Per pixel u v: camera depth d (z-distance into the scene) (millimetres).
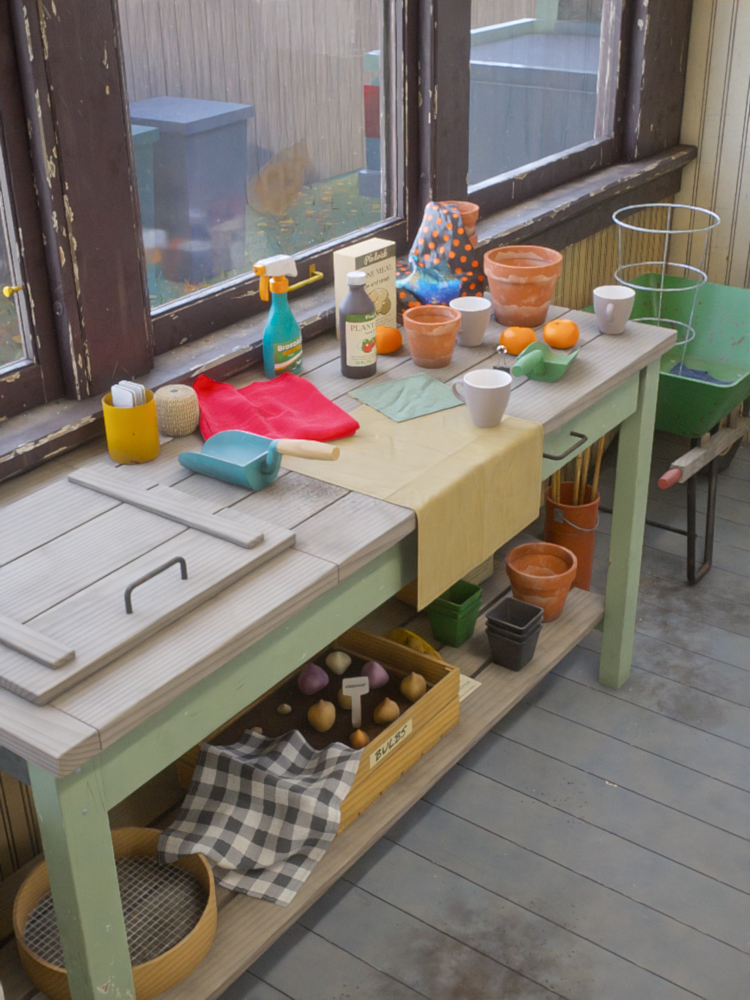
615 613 2767
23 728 1389
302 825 2056
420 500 1852
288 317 2259
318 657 2538
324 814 2054
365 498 1867
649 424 2569
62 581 1632
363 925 2241
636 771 2600
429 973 2142
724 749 2658
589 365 2330
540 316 2512
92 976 1536
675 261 3921
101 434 2061
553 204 3149
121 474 1911
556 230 3228
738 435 3601
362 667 2497
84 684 1461
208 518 1755
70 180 1921
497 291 2490
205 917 1910
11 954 1942
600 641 3027
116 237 2028
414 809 2509
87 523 1773
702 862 2364
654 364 2504
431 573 1910
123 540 1727
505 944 2195
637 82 3457
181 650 1520
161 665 1492
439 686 2327
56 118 1869
